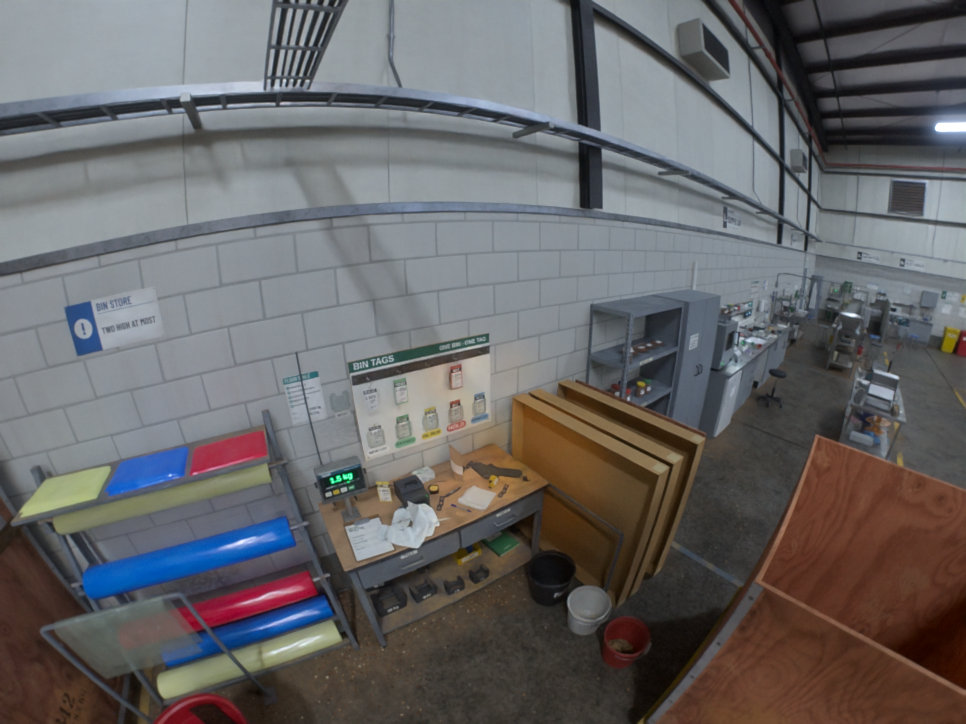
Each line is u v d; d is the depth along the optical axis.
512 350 2.671
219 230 1.412
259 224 1.521
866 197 8.655
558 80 2.244
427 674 1.750
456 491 2.239
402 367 2.183
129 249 1.178
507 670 1.781
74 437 1.158
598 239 2.894
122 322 1.231
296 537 2.054
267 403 1.784
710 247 4.214
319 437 2.010
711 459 3.778
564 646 1.922
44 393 1.035
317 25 1.322
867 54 4.508
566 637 1.989
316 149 1.572
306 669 1.678
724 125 3.891
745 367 4.367
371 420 2.163
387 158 1.799
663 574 2.392
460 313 2.345
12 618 0.703
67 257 0.994
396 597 2.079
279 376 1.793
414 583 2.296
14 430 0.954
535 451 2.760
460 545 2.034
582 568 2.523
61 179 0.895
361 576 1.658
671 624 1.950
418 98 1.488
